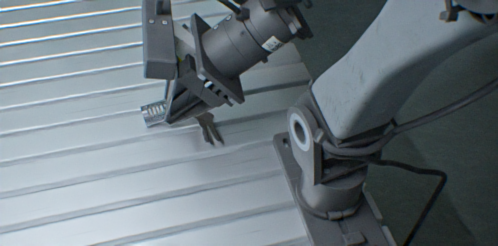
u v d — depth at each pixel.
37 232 0.498
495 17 0.218
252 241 0.493
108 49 0.698
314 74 1.781
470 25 0.233
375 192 1.439
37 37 0.709
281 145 0.564
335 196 0.469
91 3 0.767
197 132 0.590
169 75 0.468
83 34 0.721
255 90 0.644
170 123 0.590
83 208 0.517
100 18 0.741
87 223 0.505
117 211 0.515
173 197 0.542
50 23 0.731
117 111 0.612
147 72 0.461
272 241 0.494
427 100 1.697
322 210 0.493
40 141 0.578
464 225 1.368
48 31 0.719
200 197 0.528
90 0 0.781
